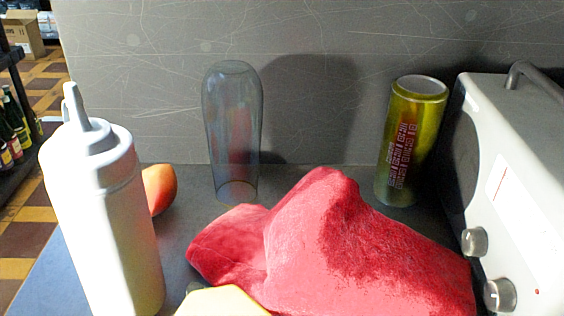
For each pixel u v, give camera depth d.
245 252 0.360
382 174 0.435
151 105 0.461
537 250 0.267
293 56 0.432
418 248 0.344
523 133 0.312
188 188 0.468
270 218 0.341
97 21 0.408
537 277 0.266
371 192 0.468
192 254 0.367
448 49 0.430
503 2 0.404
